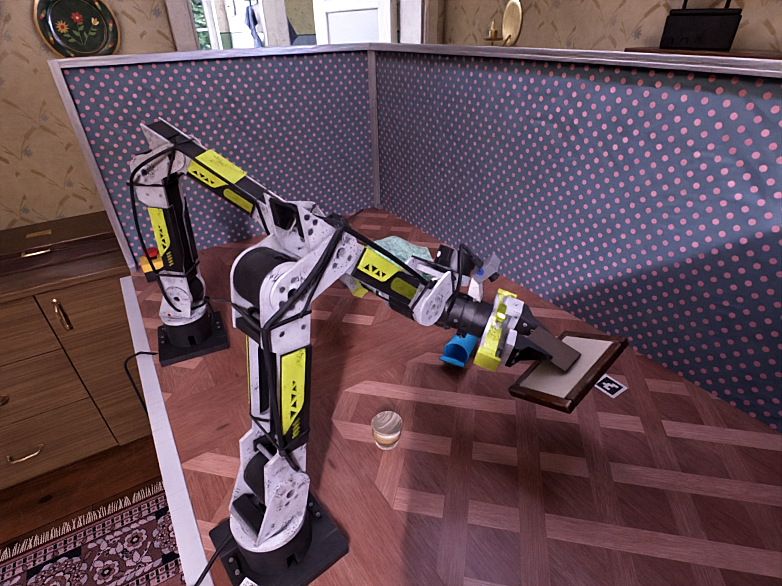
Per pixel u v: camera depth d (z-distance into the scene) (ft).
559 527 1.956
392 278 1.624
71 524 4.927
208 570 1.773
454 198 4.153
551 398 1.878
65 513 5.042
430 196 4.471
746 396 2.468
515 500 2.073
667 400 2.599
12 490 5.301
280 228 1.392
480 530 1.953
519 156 3.326
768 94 1.966
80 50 4.456
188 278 2.837
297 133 4.490
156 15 4.686
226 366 2.933
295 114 4.388
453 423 2.483
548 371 2.055
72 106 3.337
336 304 3.563
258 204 2.405
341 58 4.383
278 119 4.318
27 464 4.787
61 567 4.503
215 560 1.857
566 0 4.738
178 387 2.768
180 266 2.709
